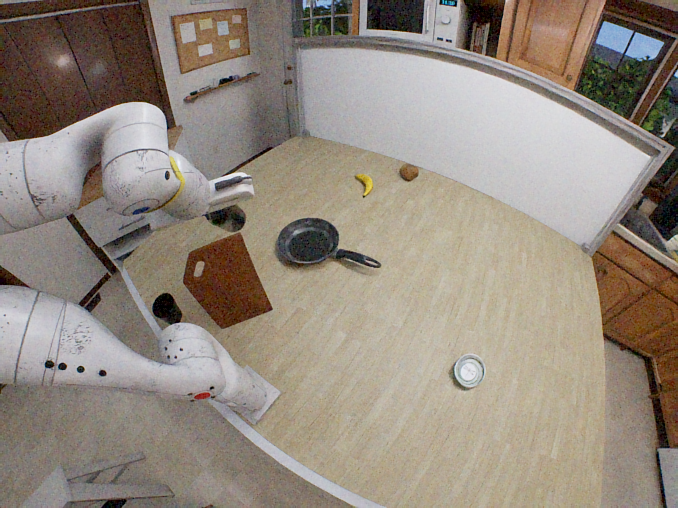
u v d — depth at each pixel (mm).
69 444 590
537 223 963
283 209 973
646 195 807
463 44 908
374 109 1136
